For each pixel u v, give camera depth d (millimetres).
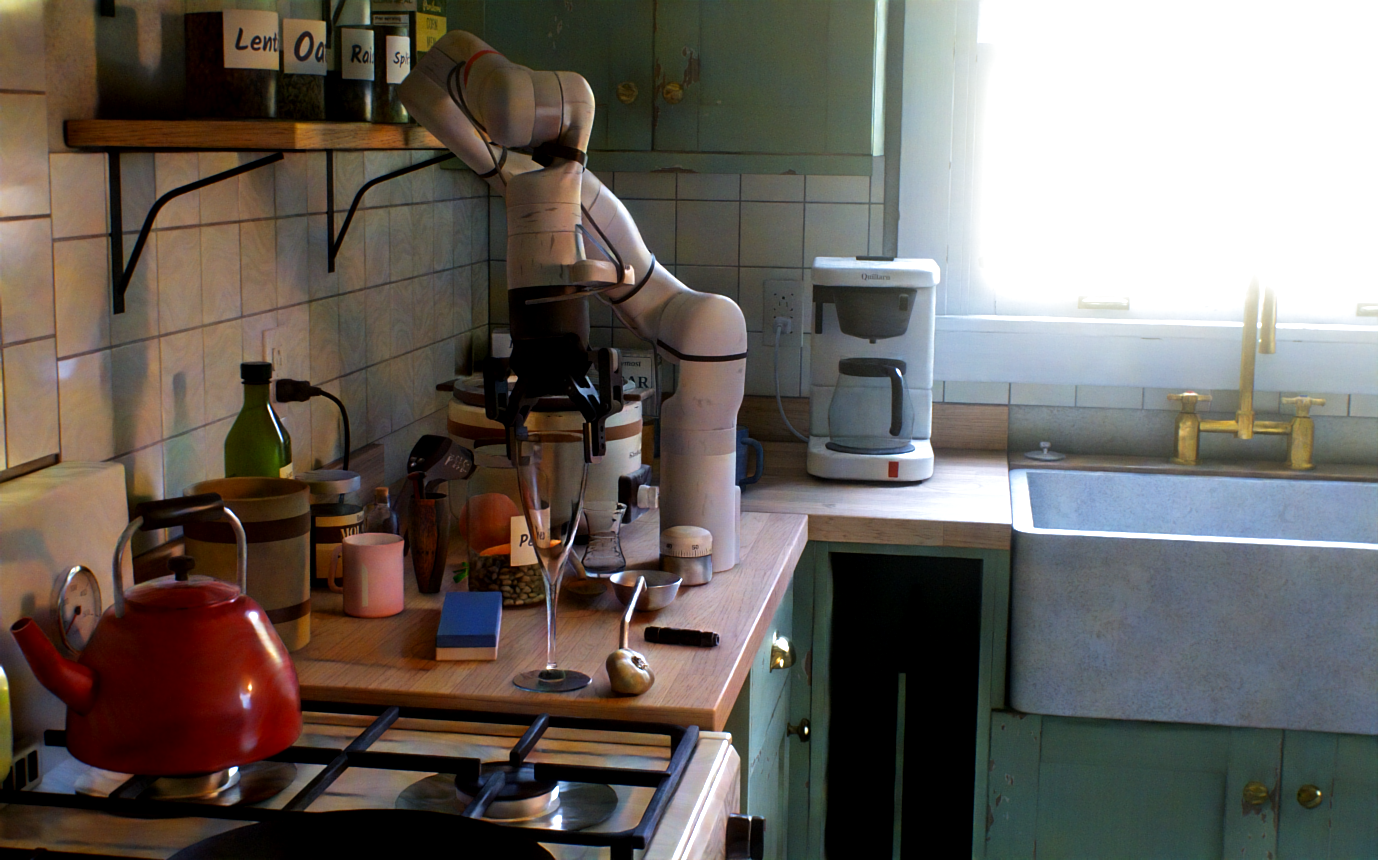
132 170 1880
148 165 1915
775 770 2512
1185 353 3081
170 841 1436
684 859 1417
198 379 2058
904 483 2831
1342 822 2559
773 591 2158
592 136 2867
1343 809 2556
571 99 1716
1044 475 3003
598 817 1492
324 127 1783
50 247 1720
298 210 2341
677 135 2845
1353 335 3017
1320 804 2525
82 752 1492
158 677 1473
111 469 1713
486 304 3253
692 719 1694
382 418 2704
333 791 1551
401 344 2780
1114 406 3122
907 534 2570
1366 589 2474
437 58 1987
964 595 3196
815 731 2650
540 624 1977
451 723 1705
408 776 1590
